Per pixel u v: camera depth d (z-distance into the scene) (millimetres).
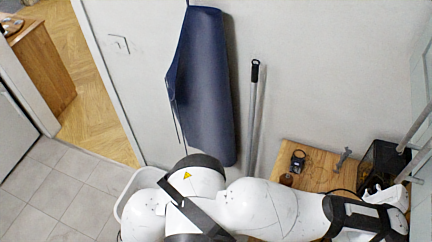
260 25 898
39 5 3999
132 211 546
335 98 996
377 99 927
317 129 1144
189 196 518
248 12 879
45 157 2340
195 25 916
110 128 2504
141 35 1124
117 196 2110
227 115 1169
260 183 513
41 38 2197
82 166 2277
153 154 1879
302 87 1018
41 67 2281
